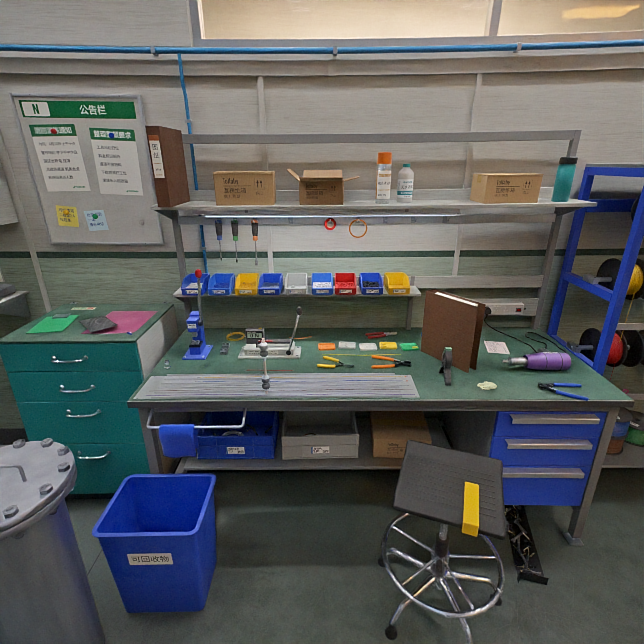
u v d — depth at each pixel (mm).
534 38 1862
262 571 1808
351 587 1740
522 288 2251
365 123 1950
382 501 2166
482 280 2173
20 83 1899
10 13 1804
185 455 1657
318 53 1817
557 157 2005
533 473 1751
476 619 1625
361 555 1876
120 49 1810
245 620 1623
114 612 1661
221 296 2063
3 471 1250
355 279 2047
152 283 2246
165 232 2143
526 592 1725
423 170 2026
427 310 1930
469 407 1669
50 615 1290
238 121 1948
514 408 1670
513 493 1835
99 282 2245
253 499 2184
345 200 2022
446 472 1524
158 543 1490
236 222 2027
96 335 1858
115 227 2119
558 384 1703
